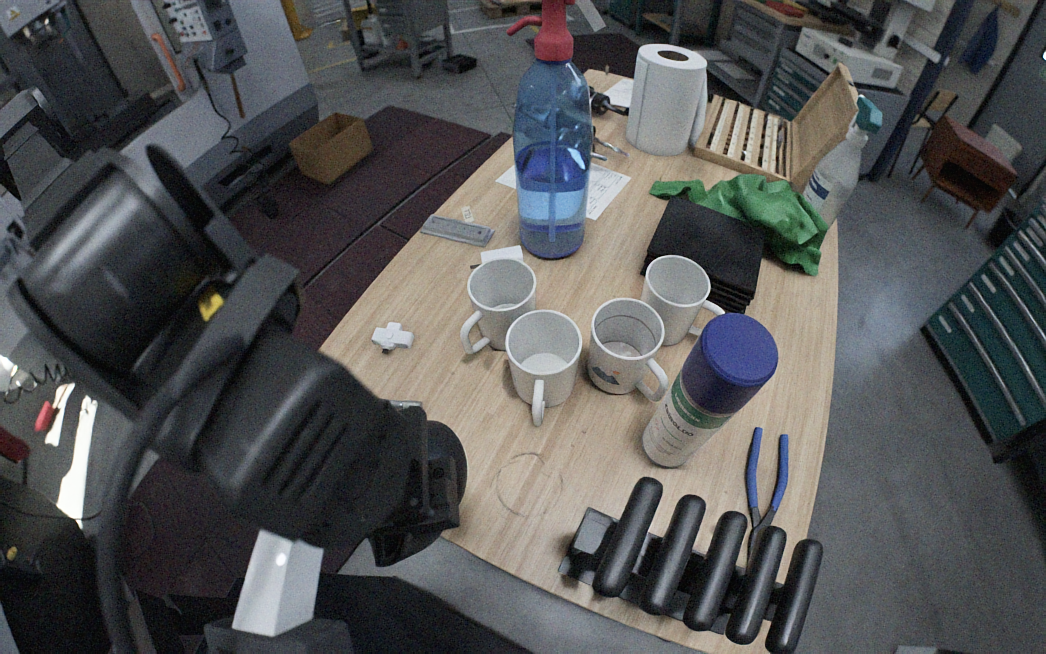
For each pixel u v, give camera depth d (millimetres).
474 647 748
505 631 1080
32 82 971
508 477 465
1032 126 2148
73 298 75
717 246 571
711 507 445
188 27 1041
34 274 66
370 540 270
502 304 584
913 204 2253
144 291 96
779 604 237
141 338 102
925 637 951
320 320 1633
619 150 764
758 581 236
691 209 612
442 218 667
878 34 1507
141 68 1696
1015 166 2507
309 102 2028
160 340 124
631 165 772
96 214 80
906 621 999
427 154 2250
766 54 2078
